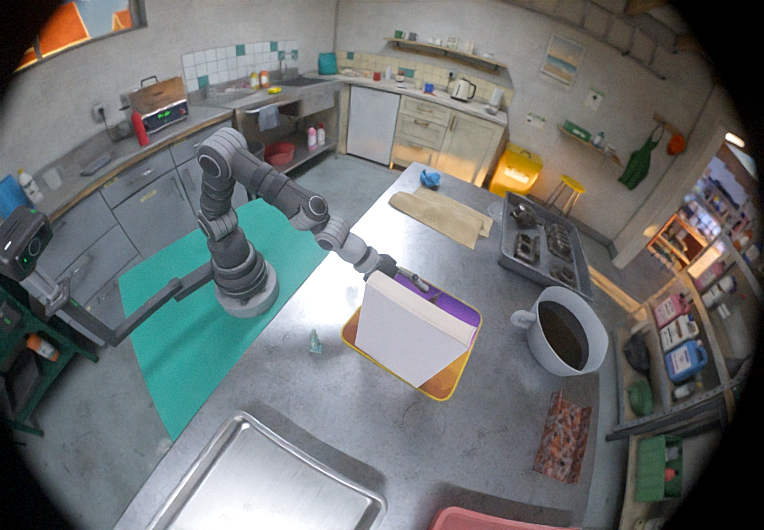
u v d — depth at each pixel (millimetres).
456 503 241
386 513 232
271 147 2127
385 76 2381
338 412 330
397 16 1835
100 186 707
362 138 2505
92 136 819
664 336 868
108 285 896
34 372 543
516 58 1642
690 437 445
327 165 2545
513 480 259
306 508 225
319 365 377
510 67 1733
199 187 1282
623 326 1494
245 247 481
